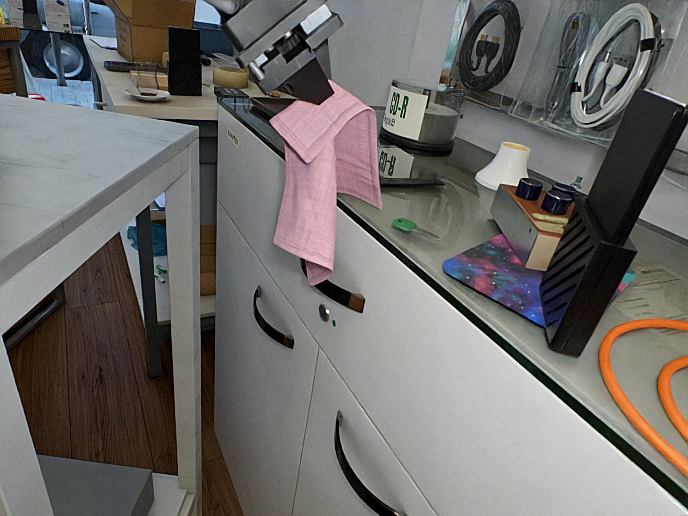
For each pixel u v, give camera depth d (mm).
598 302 283
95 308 1752
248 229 792
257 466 942
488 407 340
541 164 764
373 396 488
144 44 1462
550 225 405
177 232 657
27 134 485
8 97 594
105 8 5003
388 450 475
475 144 884
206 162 1254
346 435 557
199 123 1153
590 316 289
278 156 634
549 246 393
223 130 848
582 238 301
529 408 307
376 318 462
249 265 814
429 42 959
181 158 574
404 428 443
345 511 589
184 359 780
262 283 763
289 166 407
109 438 1278
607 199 291
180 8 1444
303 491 718
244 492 1076
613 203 278
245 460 1026
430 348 392
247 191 771
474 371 349
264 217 714
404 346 426
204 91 1300
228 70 1461
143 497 861
